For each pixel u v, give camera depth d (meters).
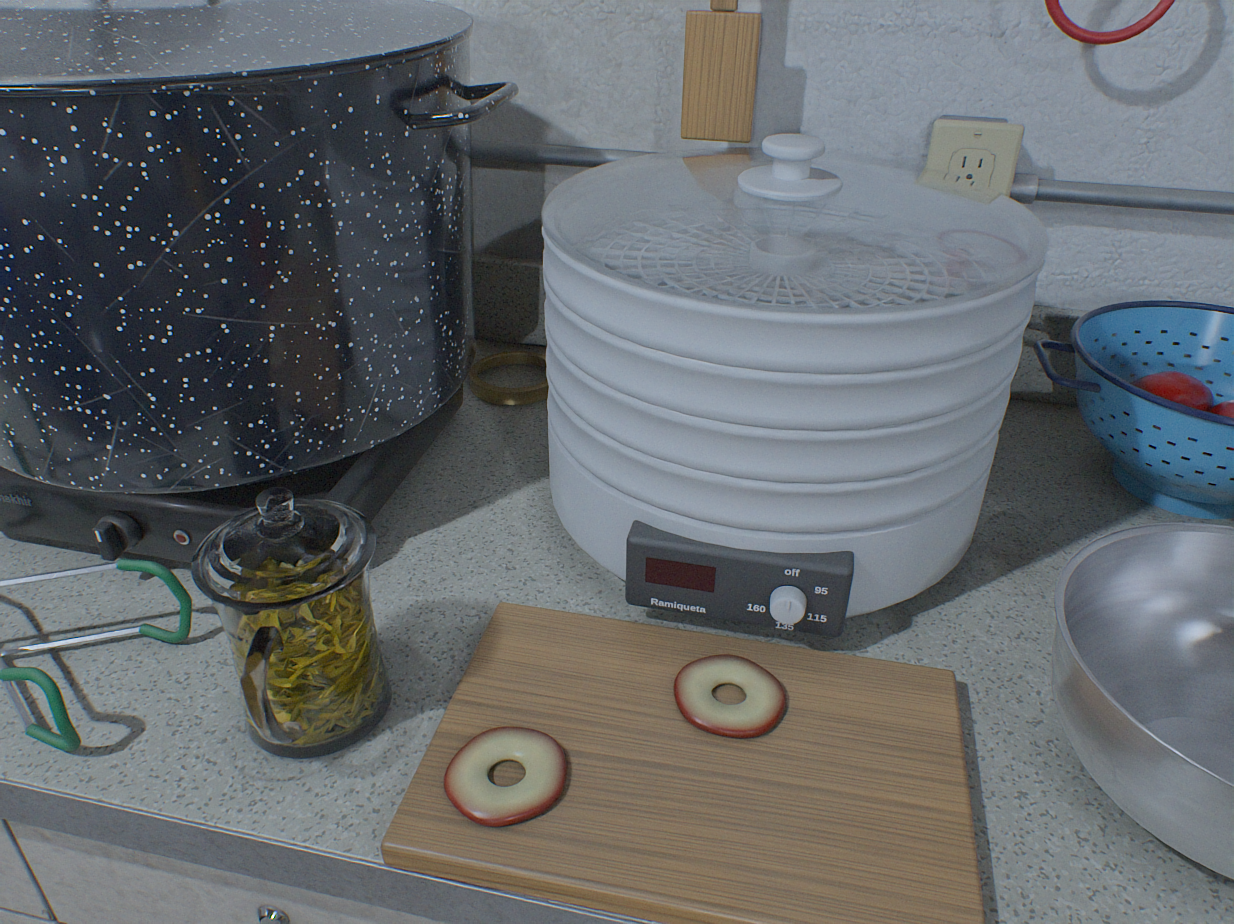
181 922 0.609
